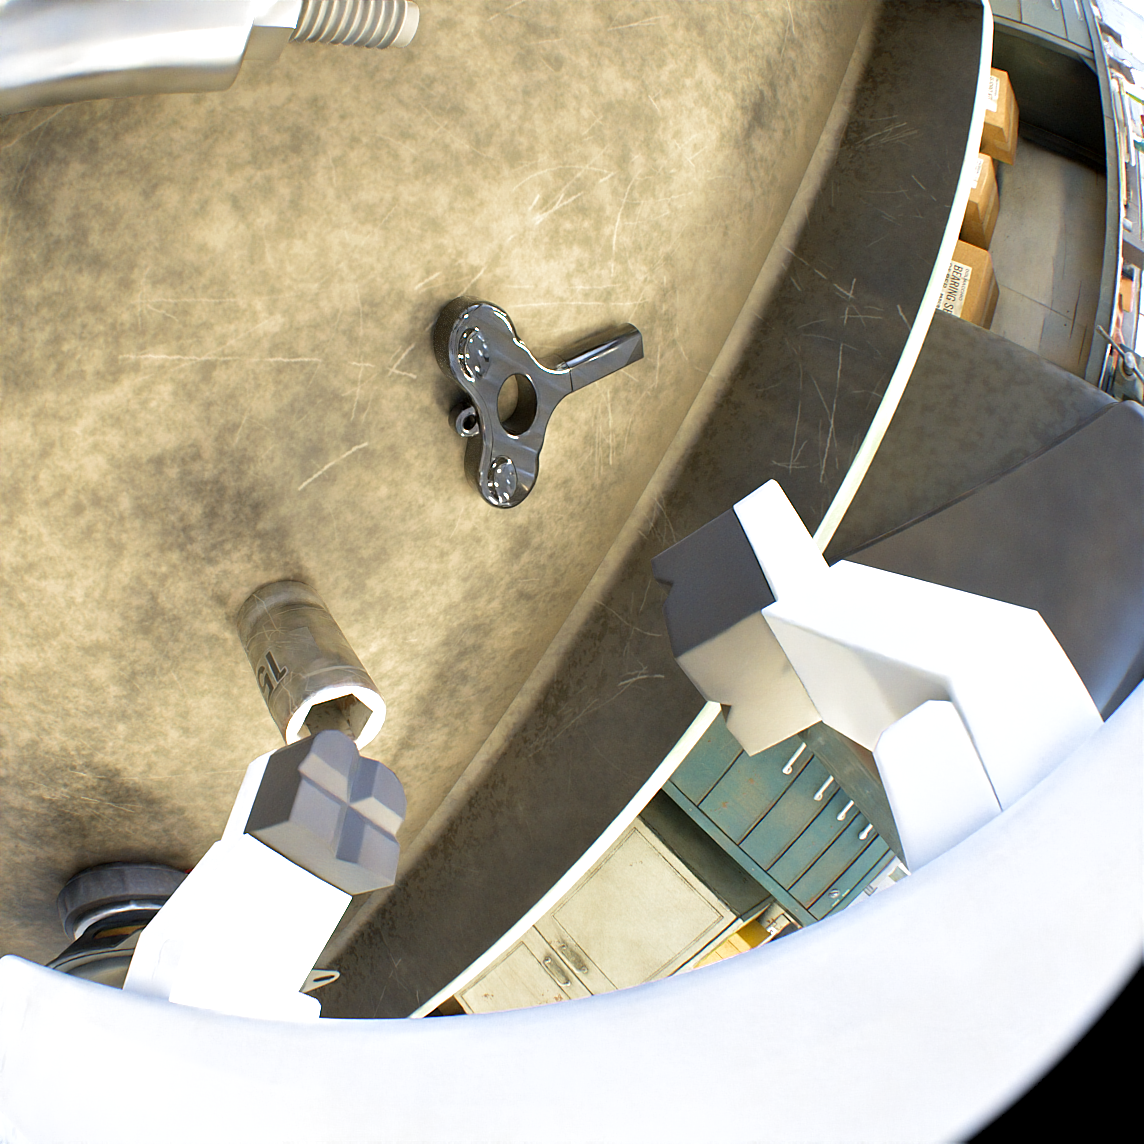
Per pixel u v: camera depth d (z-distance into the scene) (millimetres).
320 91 110
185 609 145
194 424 129
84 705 139
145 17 66
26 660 126
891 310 163
